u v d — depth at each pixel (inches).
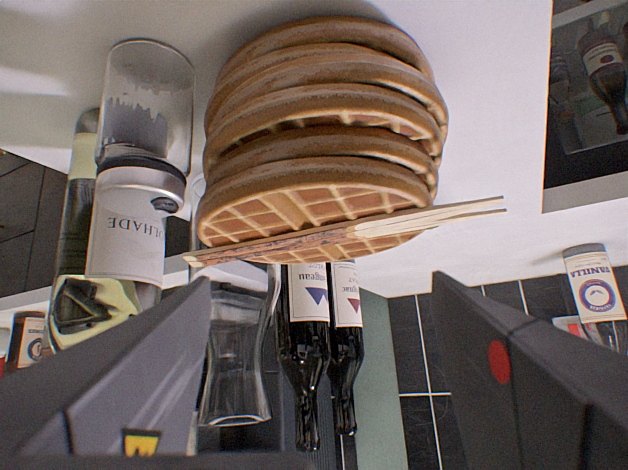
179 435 4.04
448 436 44.77
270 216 10.56
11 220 50.64
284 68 9.15
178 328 4.05
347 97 8.72
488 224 26.05
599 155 25.48
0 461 2.00
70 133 13.79
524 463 3.02
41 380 2.73
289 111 8.75
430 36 10.67
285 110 8.77
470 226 26.21
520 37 10.90
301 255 14.28
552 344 3.02
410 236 12.87
